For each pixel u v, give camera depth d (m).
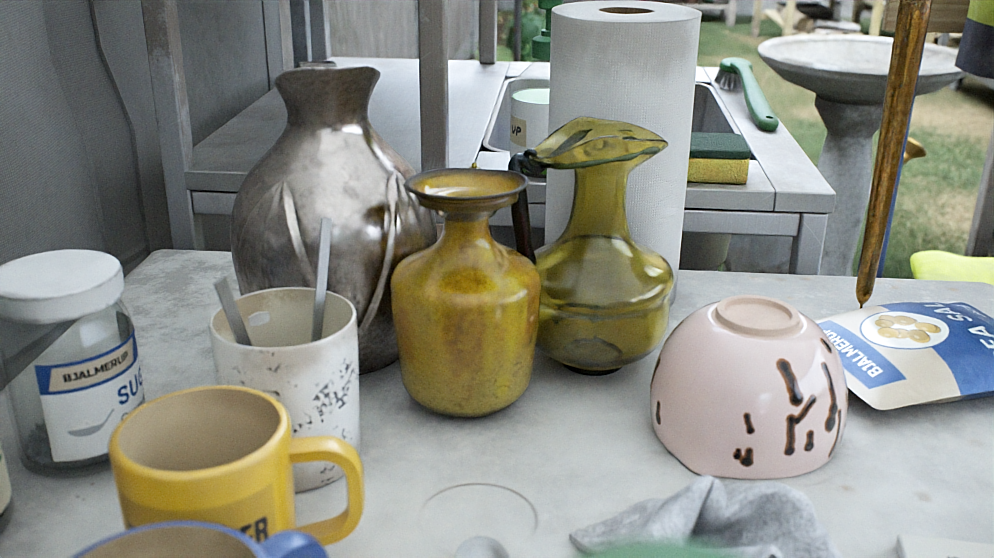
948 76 1.939
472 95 1.217
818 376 0.560
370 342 0.656
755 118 1.089
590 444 0.601
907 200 3.346
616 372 0.686
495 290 0.578
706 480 0.473
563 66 0.709
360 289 0.627
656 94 0.695
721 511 0.467
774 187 0.888
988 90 5.049
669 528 0.453
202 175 0.912
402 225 0.632
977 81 5.257
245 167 0.923
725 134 0.932
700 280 0.839
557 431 0.614
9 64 0.809
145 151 1.024
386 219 0.625
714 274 0.851
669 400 0.585
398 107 1.153
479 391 0.599
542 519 0.532
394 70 1.355
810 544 0.450
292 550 0.388
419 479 0.564
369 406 0.639
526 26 4.479
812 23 5.531
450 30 4.701
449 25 4.637
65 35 0.923
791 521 0.460
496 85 1.273
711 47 6.062
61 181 0.879
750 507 0.469
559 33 0.706
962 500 0.552
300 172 0.620
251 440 0.496
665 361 0.596
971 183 3.555
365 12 2.767
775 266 2.543
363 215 0.617
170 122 0.894
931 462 0.587
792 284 0.833
